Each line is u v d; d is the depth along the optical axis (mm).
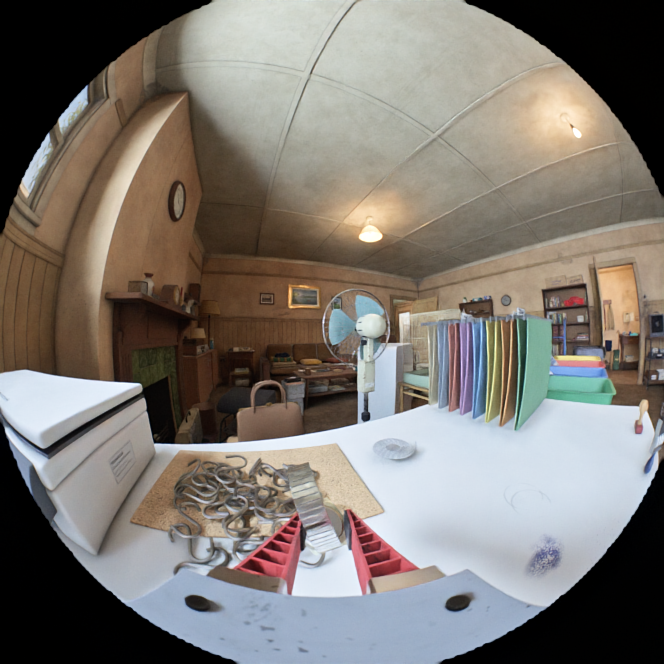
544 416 357
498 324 377
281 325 4358
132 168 552
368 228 2672
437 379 551
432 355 563
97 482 87
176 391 1502
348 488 252
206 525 146
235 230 2938
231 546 129
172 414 1385
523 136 885
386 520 185
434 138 1261
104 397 160
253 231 3054
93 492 72
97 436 119
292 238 3445
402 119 1121
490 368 389
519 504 146
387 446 381
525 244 2925
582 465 141
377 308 1084
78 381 180
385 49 506
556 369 787
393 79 753
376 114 1100
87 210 449
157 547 85
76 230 428
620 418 164
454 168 1599
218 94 741
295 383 2316
